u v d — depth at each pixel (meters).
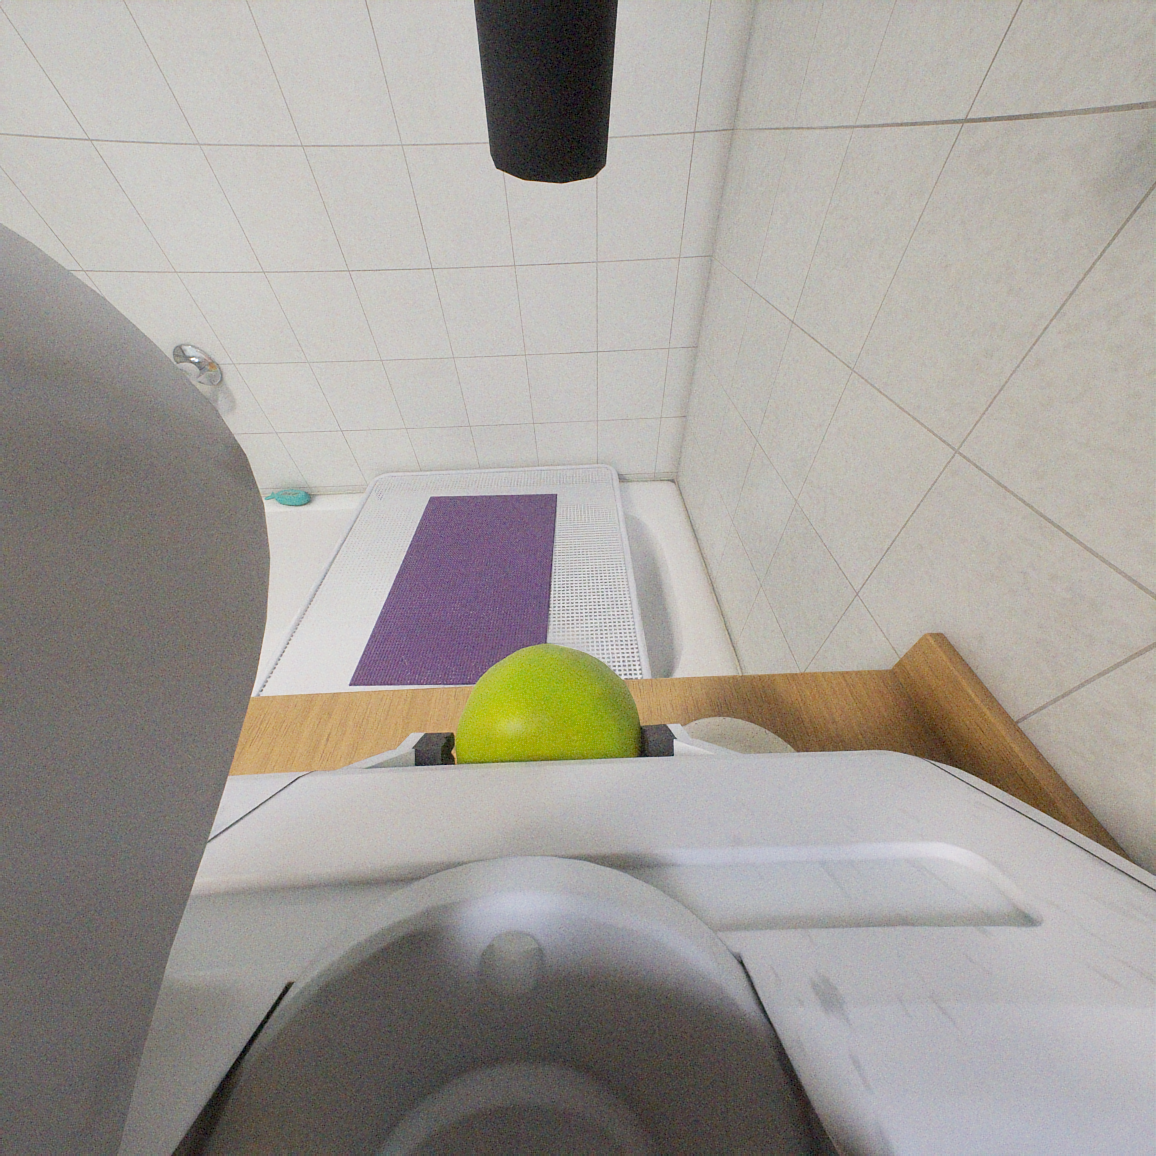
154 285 0.793
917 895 0.065
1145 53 0.210
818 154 0.448
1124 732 0.217
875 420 0.372
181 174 0.693
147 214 0.726
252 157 0.679
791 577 0.527
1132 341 0.209
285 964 0.053
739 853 0.072
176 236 0.745
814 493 0.469
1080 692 0.232
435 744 0.139
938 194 0.309
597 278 0.795
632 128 0.663
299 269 0.776
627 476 1.108
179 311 0.822
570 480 1.032
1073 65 0.235
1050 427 0.241
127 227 0.738
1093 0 0.230
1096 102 0.225
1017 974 0.051
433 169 0.688
